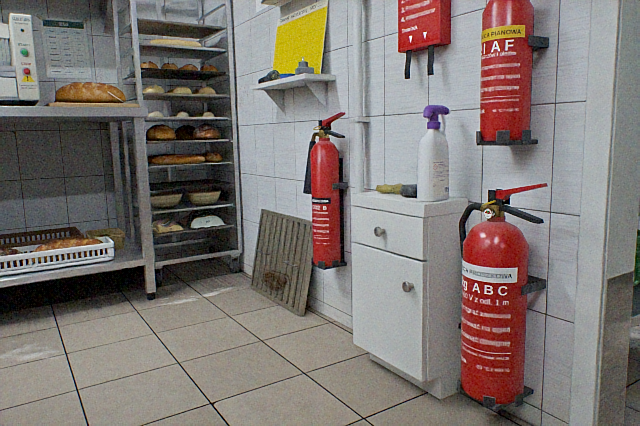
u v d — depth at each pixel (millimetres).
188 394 1449
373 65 1644
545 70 1133
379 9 1591
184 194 3014
